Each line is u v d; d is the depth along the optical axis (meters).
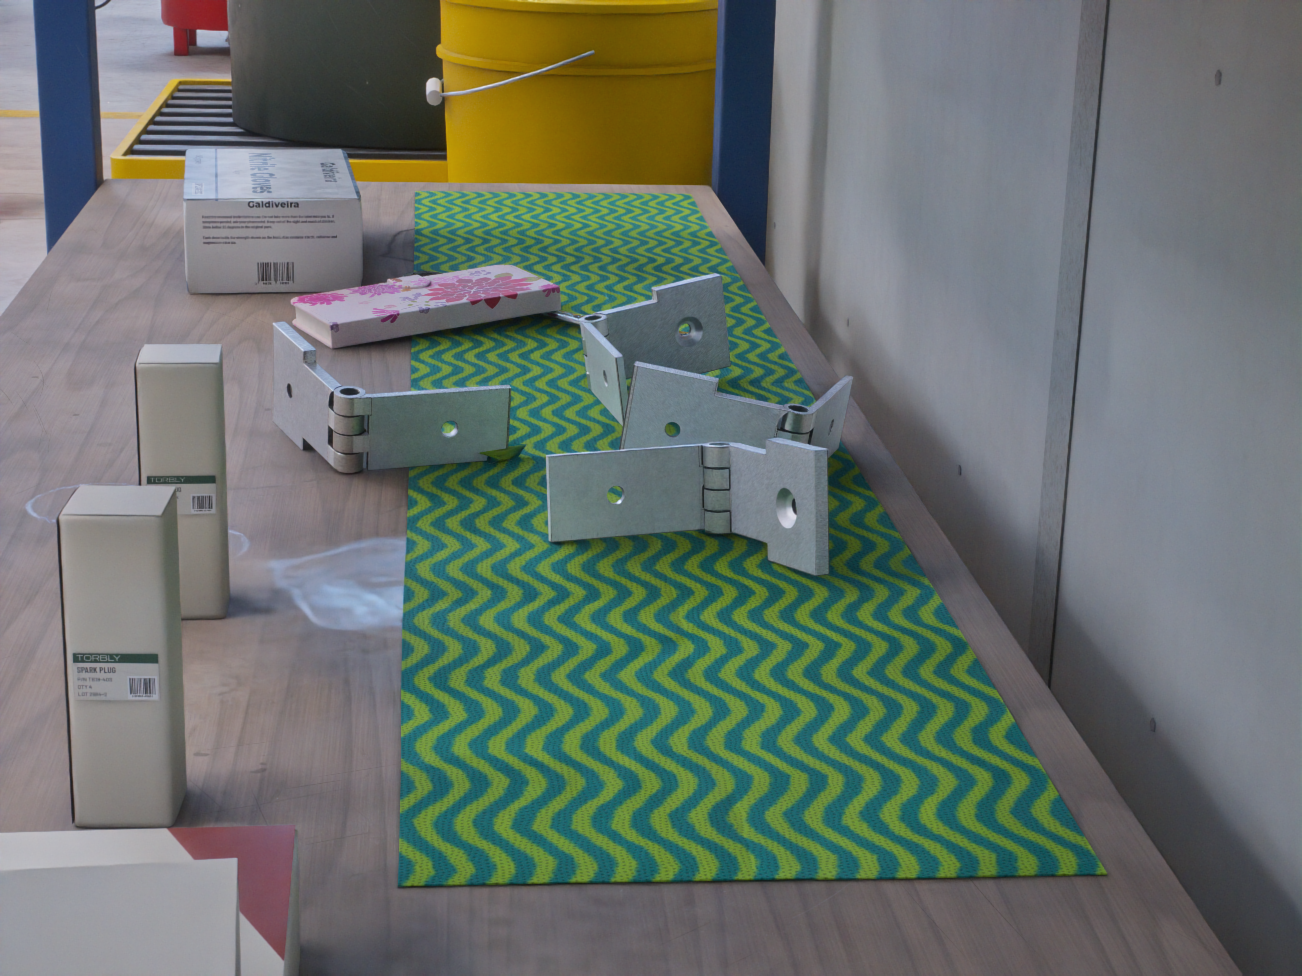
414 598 1.002
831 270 1.917
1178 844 1.036
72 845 0.681
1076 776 0.844
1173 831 1.043
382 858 0.766
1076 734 0.882
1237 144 0.959
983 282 1.395
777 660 0.944
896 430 1.654
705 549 1.076
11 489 1.138
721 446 1.082
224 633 0.959
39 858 0.672
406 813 0.797
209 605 0.971
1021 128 1.305
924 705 0.902
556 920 0.728
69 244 1.709
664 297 1.350
